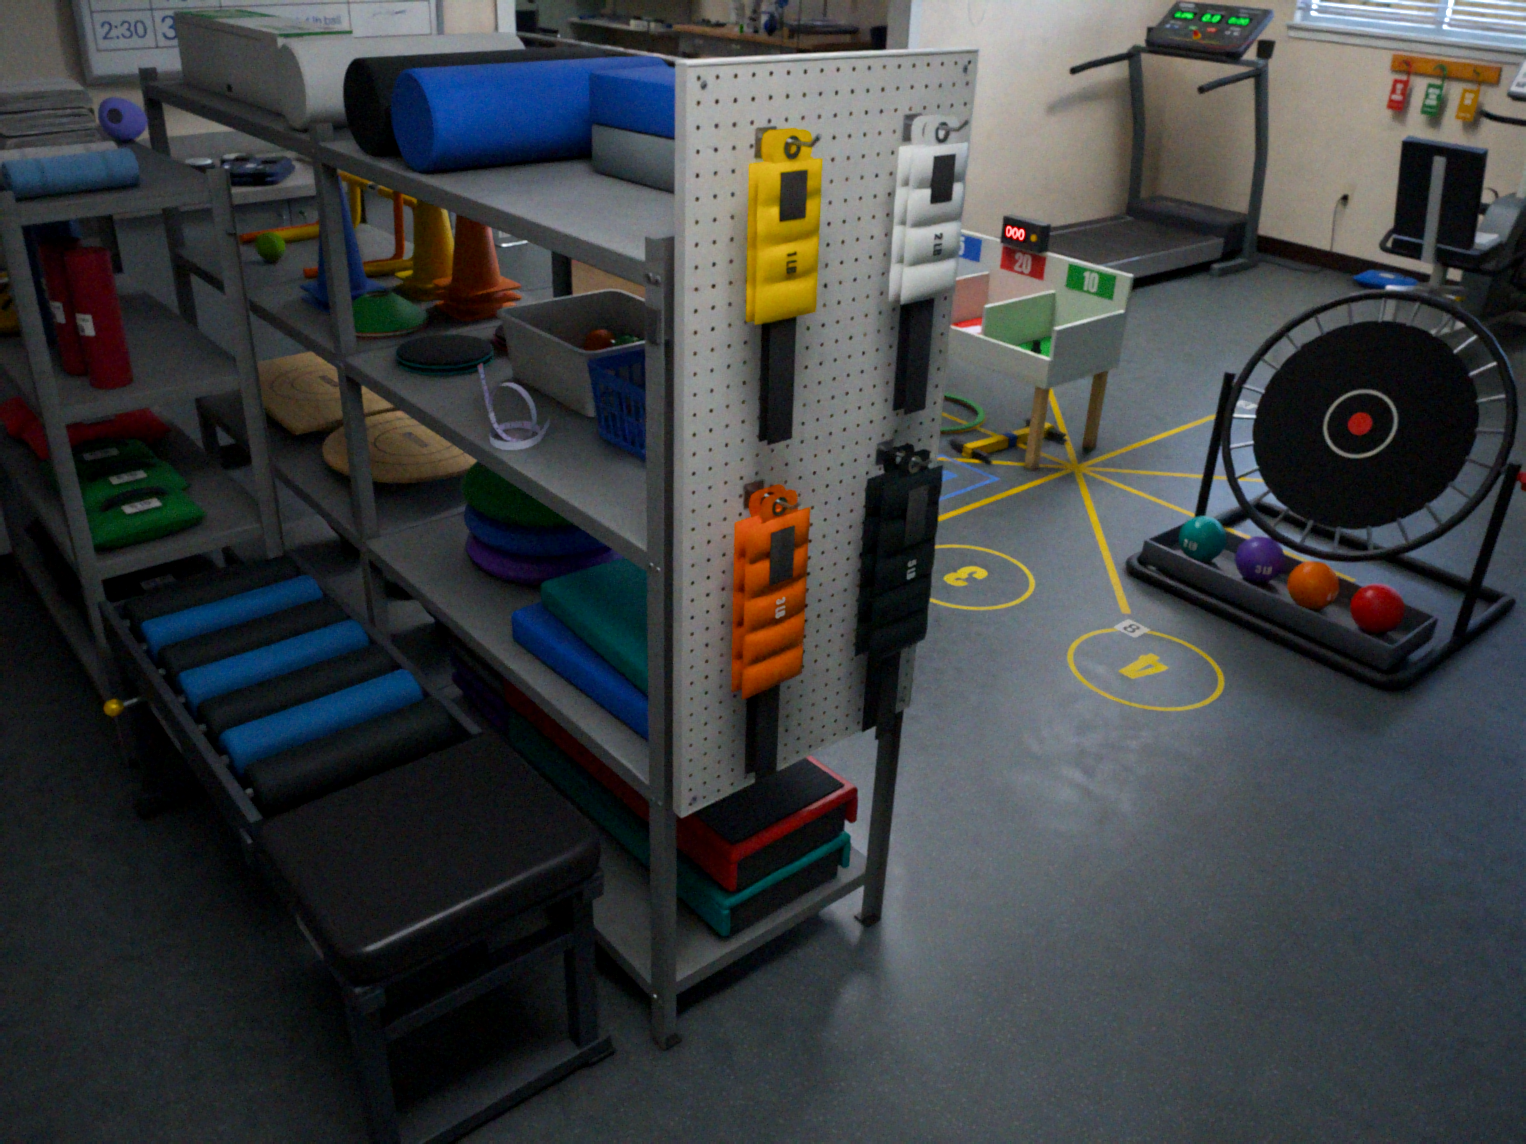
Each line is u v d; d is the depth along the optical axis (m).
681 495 1.548
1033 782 2.690
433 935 1.605
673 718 1.718
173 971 2.131
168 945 2.184
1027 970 2.205
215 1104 1.896
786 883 2.134
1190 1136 1.904
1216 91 7.132
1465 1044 2.073
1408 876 2.450
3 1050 1.965
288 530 3.372
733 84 1.361
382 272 2.770
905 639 1.843
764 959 2.211
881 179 1.559
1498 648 3.255
